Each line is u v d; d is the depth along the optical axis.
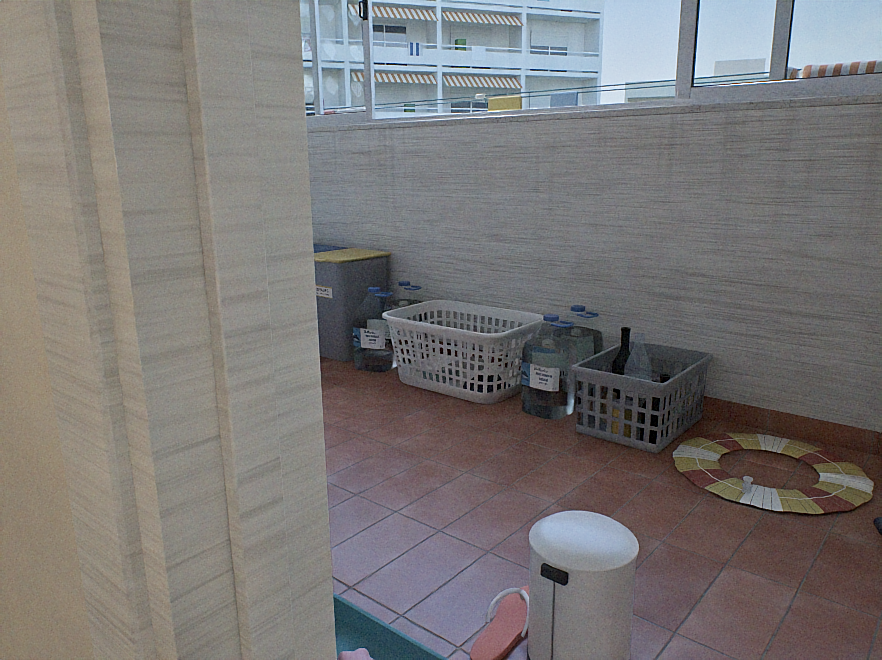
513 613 1.277
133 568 0.361
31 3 0.300
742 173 2.054
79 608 0.461
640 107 2.217
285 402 0.392
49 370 0.372
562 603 1.059
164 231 0.321
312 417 0.410
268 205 0.363
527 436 2.124
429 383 2.539
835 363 1.991
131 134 0.303
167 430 0.338
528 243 2.589
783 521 1.615
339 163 3.169
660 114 2.179
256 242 0.347
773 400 2.124
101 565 0.379
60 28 0.296
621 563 1.042
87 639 0.463
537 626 1.110
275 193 0.366
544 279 2.575
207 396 0.352
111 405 0.339
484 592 1.364
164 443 0.337
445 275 2.886
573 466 1.915
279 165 0.365
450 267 2.860
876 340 1.913
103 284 0.327
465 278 2.819
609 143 2.305
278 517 0.385
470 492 1.773
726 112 2.049
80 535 0.391
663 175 2.208
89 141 0.311
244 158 0.335
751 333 2.127
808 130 1.920
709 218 2.141
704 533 1.567
